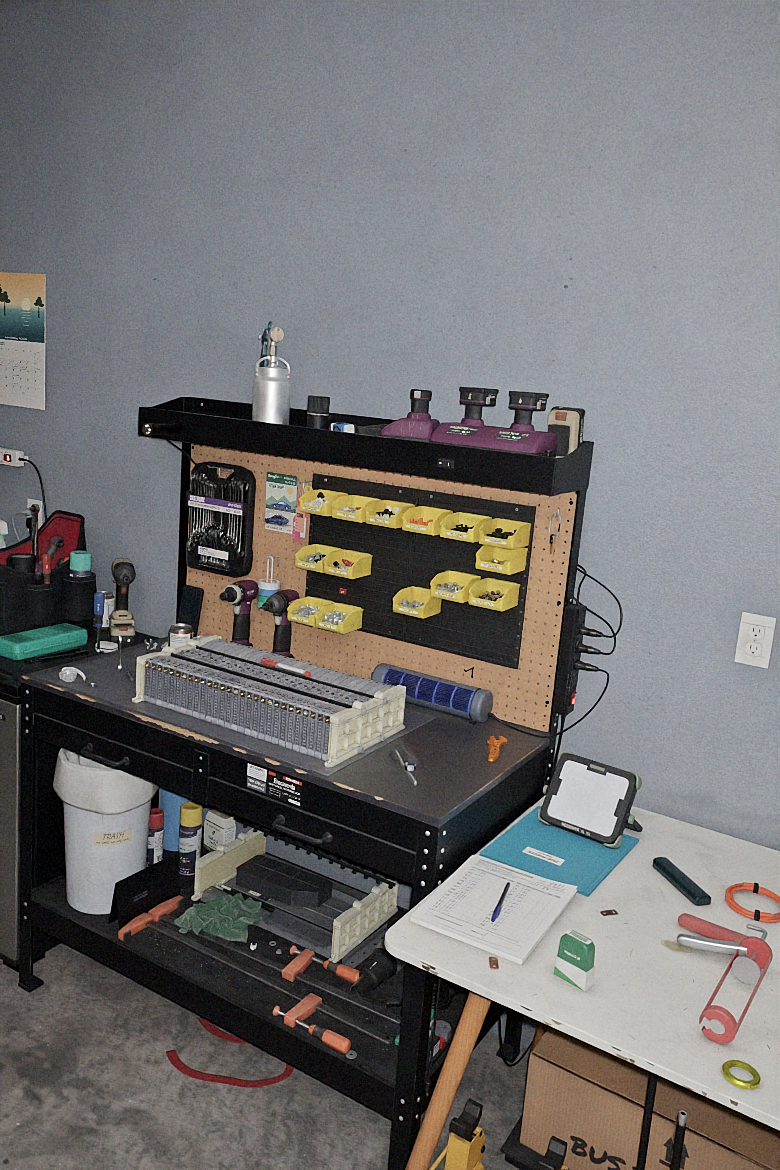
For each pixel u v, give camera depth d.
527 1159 2.070
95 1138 2.190
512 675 2.389
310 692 2.221
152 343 2.932
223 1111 2.291
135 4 2.781
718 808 2.219
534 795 2.317
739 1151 1.840
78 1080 2.354
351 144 2.478
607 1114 1.977
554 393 2.285
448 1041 2.169
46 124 3.033
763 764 2.152
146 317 2.930
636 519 2.224
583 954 1.587
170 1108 2.288
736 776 2.187
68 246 3.059
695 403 2.120
